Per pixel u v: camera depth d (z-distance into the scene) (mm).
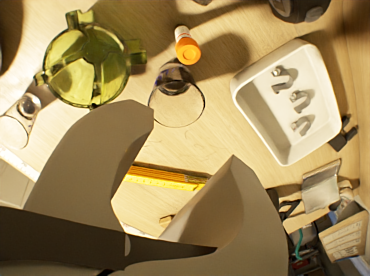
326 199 421
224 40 226
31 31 189
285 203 452
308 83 262
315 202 427
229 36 223
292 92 271
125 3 189
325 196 422
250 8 200
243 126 309
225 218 81
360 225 603
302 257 1116
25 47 200
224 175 98
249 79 227
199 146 327
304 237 1431
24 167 329
